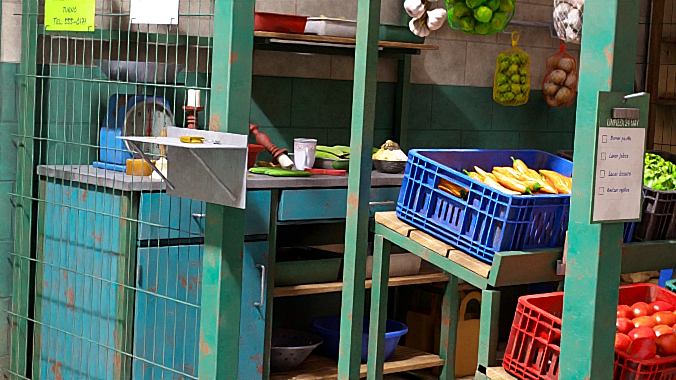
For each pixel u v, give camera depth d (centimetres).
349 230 316.7
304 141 482.2
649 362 266.1
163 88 479.0
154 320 410.9
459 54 581.7
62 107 452.2
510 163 339.3
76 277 425.1
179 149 358.3
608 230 255.5
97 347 416.2
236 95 344.2
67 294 429.6
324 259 466.3
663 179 336.4
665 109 685.7
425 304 583.4
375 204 464.4
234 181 340.0
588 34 255.0
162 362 414.5
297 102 522.2
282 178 440.6
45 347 441.0
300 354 467.7
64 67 451.1
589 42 254.8
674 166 359.5
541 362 286.8
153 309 410.2
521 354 288.0
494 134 602.7
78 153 458.2
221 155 344.0
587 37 255.2
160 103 439.0
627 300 316.8
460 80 583.9
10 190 442.2
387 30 516.4
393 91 556.9
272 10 509.1
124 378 389.4
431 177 308.7
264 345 444.0
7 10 434.9
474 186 298.1
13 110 440.0
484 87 594.9
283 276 456.0
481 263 295.4
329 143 535.7
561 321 279.8
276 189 440.6
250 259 434.1
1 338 445.6
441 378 508.0
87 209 419.3
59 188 432.3
